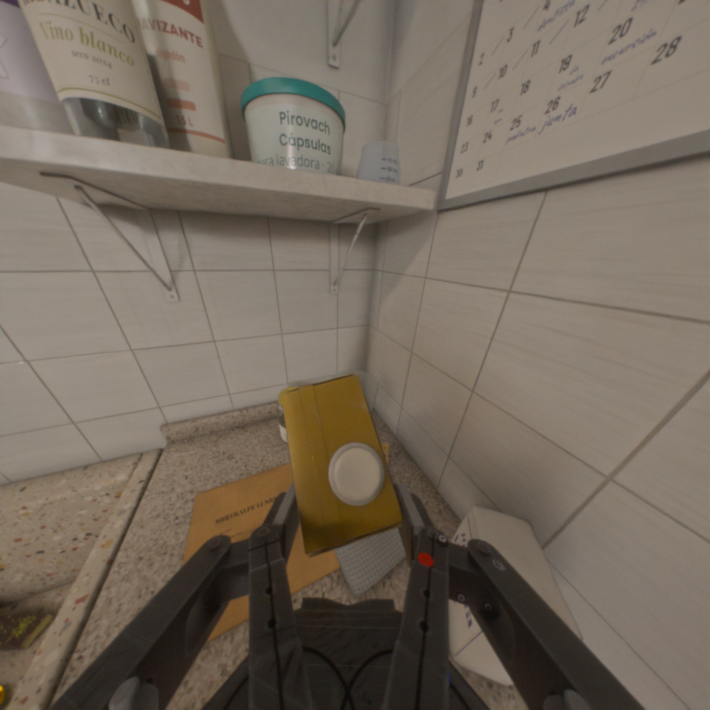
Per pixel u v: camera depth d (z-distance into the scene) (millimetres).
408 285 425
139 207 329
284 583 68
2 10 175
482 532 233
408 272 419
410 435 498
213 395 532
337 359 624
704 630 163
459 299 321
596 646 228
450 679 52
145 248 371
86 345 399
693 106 135
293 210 341
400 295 454
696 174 140
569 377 215
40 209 312
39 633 454
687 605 169
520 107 216
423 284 386
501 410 287
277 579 70
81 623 285
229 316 467
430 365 401
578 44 175
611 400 191
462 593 83
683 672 176
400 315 464
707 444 151
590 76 172
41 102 199
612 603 210
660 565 179
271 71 337
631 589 197
